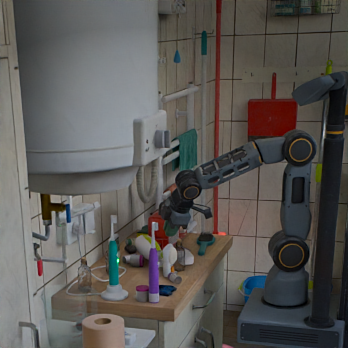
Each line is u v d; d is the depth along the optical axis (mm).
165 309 2049
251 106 3768
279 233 2310
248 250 4124
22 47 1368
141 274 2331
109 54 1394
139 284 2240
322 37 3622
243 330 2235
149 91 1499
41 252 2080
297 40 3663
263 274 4146
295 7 3599
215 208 3880
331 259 2090
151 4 1454
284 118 3747
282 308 2296
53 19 1345
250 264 4149
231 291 4245
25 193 1349
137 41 1431
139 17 1422
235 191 4028
